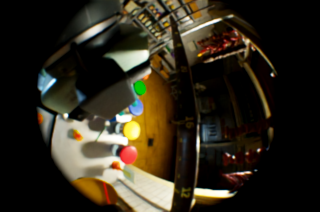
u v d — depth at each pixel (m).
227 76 2.511
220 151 2.868
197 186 1.736
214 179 2.260
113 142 0.480
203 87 2.634
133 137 0.438
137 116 1.714
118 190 0.308
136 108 0.509
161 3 1.006
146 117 1.917
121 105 0.057
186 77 0.055
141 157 1.503
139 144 1.566
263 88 1.310
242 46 0.273
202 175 2.008
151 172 1.566
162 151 2.072
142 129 1.735
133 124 0.463
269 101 1.073
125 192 0.307
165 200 0.271
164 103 2.685
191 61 2.386
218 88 3.480
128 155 0.379
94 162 0.333
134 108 0.496
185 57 0.067
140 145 1.578
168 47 1.760
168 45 1.803
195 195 0.295
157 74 2.739
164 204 0.235
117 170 0.388
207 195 0.256
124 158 0.355
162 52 2.215
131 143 1.429
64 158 0.203
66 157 0.215
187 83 0.053
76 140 0.298
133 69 0.068
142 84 0.599
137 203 0.227
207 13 1.018
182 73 0.058
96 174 0.307
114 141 0.487
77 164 0.248
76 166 0.238
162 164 1.933
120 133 0.484
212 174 2.539
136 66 0.069
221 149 2.766
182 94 0.051
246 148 1.333
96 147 0.380
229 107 3.329
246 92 1.872
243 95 1.929
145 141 1.712
